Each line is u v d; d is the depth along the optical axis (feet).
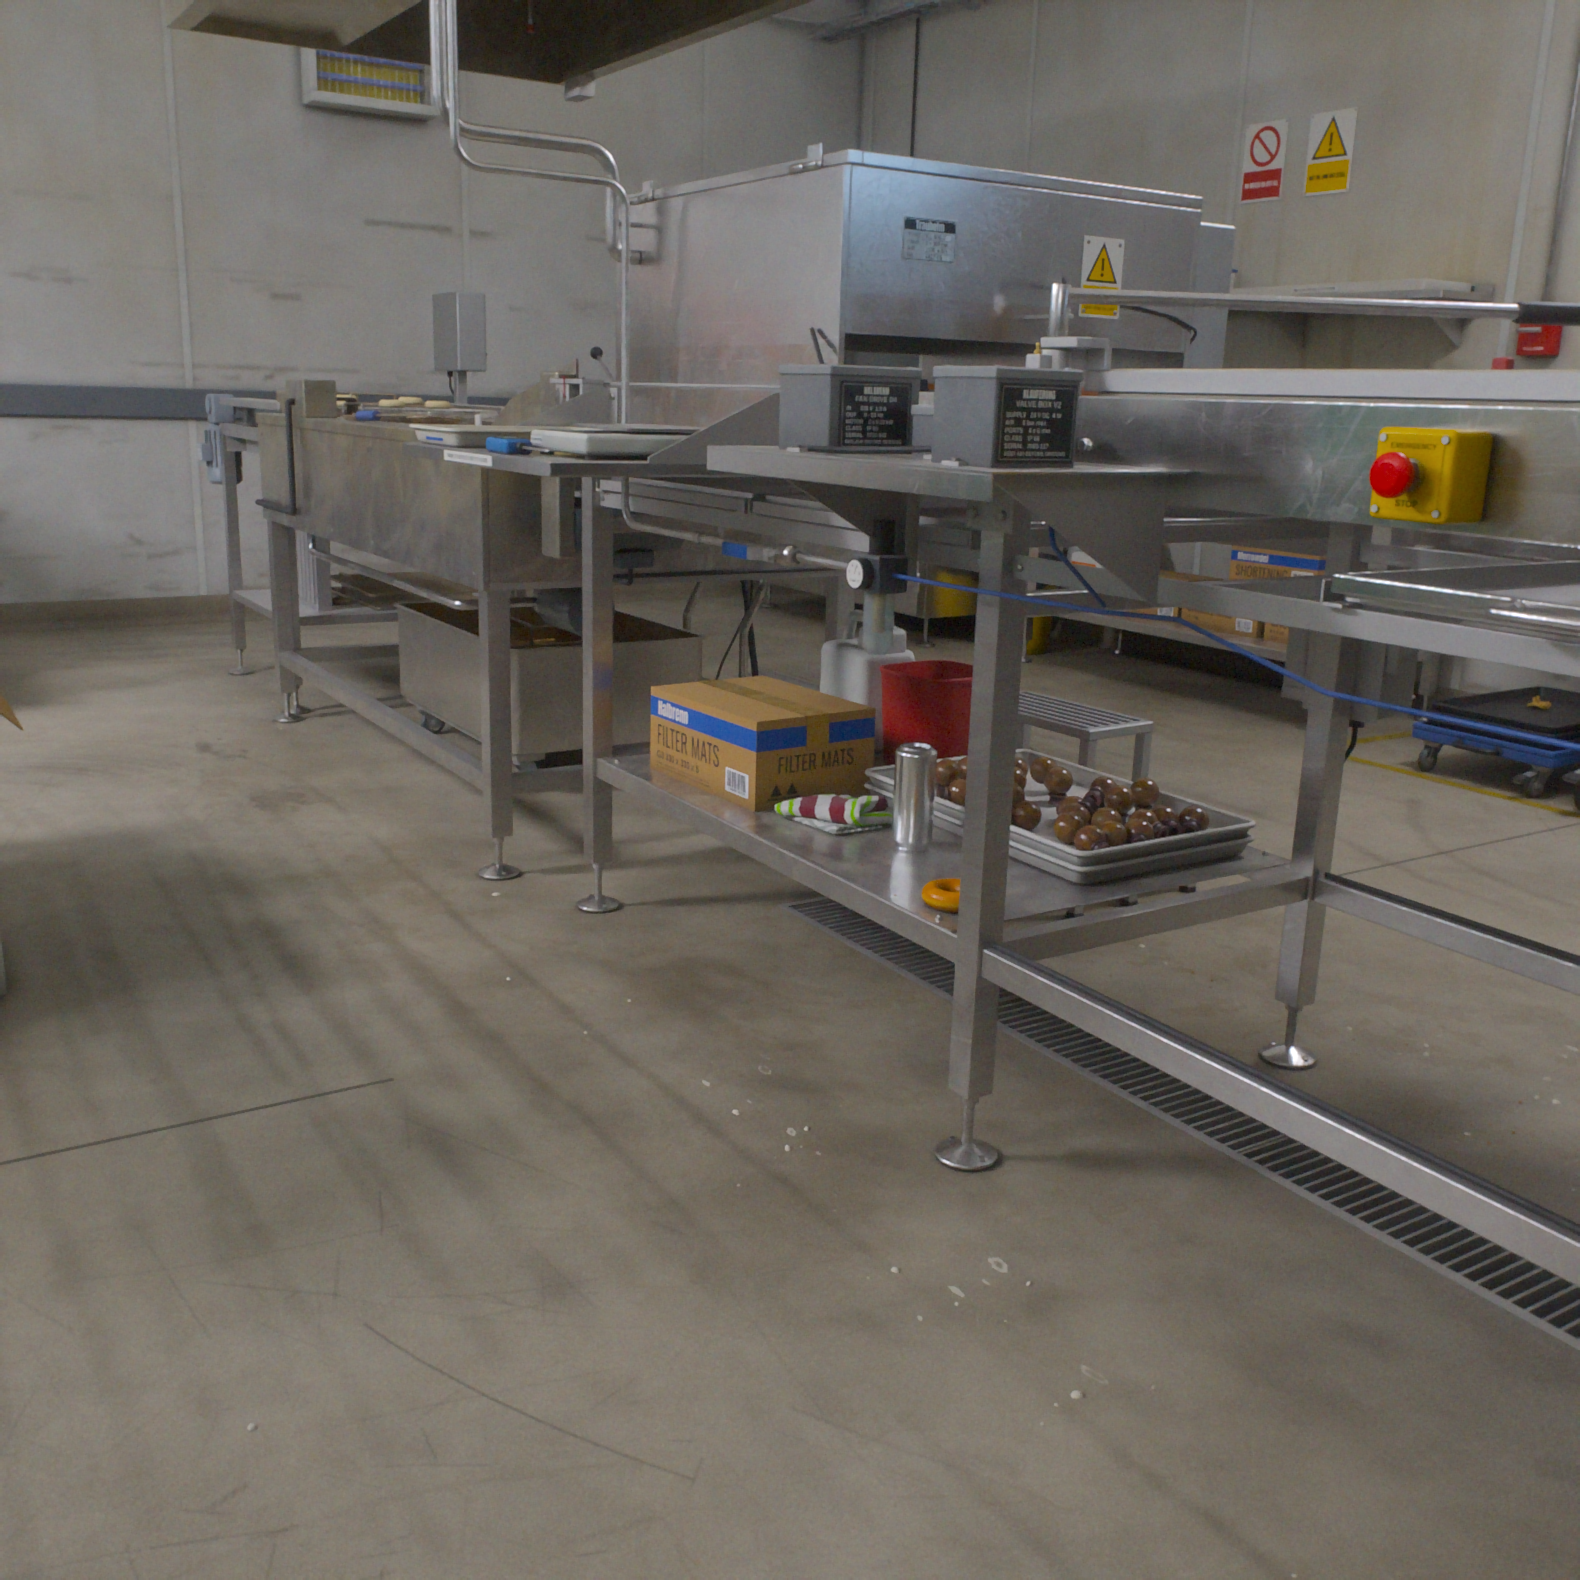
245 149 20.342
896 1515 4.685
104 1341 5.407
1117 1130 7.223
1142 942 9.773
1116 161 20.524
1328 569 7.444
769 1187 6.603
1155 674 19.622
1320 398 5.024
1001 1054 8.025
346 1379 5.242
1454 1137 7.260
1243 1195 6.661
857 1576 4.437
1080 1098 7.545
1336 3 17.405
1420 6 16.530
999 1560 4.516
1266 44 18.275
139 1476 4.749
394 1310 5.641
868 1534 4.603
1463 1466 4.984
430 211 21.829
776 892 10.530
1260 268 18.703
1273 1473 4.923
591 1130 7.061
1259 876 8.053
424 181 21.690
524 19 15.645
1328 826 7.707
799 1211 6.416
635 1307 5.707
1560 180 15.348
